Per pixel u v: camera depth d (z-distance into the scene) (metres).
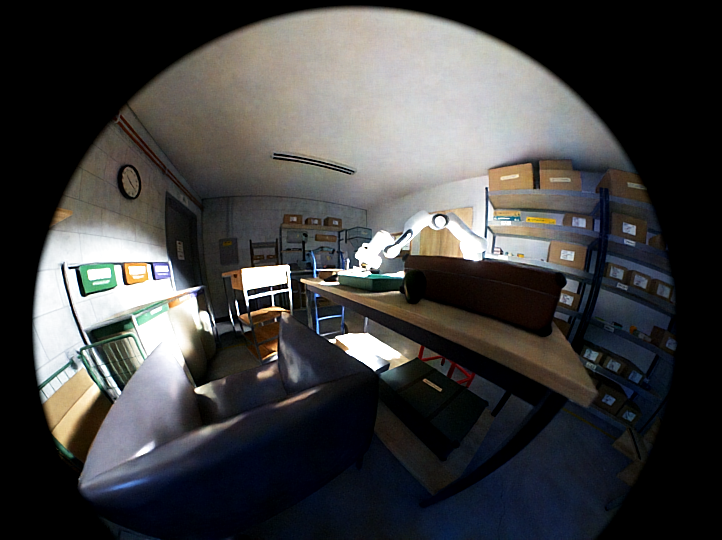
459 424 0.511
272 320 2.709
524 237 1.104
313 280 1.019
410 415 0.645
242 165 1.157
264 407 0.249
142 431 0.119
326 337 2.121
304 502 0.452
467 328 0.255
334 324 2.585
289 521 0.356
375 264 1.138
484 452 0.617
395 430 0.668
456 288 0.396
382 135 0.946
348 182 2.056
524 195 0.766
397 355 1.331
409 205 2.413
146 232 0.566
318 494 0.499
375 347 1.460
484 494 0.396
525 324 0.253
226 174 1.217
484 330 0.248
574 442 0.364
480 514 0.313
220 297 2.445
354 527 0.363
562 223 0.609
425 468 0.472
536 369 0.138
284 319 0.707
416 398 0.676
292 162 1.367
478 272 0.331
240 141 0.753
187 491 0.088
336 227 2.943
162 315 0.579
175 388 0.292
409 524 0.359
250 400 0.476
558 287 0.174
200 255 1.858
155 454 0.088
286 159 1.219
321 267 3.428
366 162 1.476
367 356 1.124
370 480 0.579
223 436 0.163
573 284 0.751
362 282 0.604
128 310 0.446
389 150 1.188
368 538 0.316
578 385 0.082
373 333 2.285
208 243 1.966
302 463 0.243
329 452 0.295
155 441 0.134
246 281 1.146
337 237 3.347
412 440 0.608
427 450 0.550
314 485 0.313
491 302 0.319
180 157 0.548
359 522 0.385
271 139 0.868
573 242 0.626
